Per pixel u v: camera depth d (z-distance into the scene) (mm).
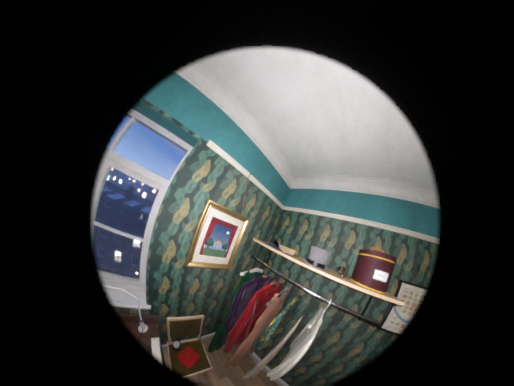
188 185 495
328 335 456
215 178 617
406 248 325
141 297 308
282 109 449
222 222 730
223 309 897
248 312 547
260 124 625
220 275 810
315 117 421
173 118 272
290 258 671
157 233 399
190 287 594
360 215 687
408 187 334
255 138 728
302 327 623
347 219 753
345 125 366
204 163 529
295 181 1272
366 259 408
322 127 470
